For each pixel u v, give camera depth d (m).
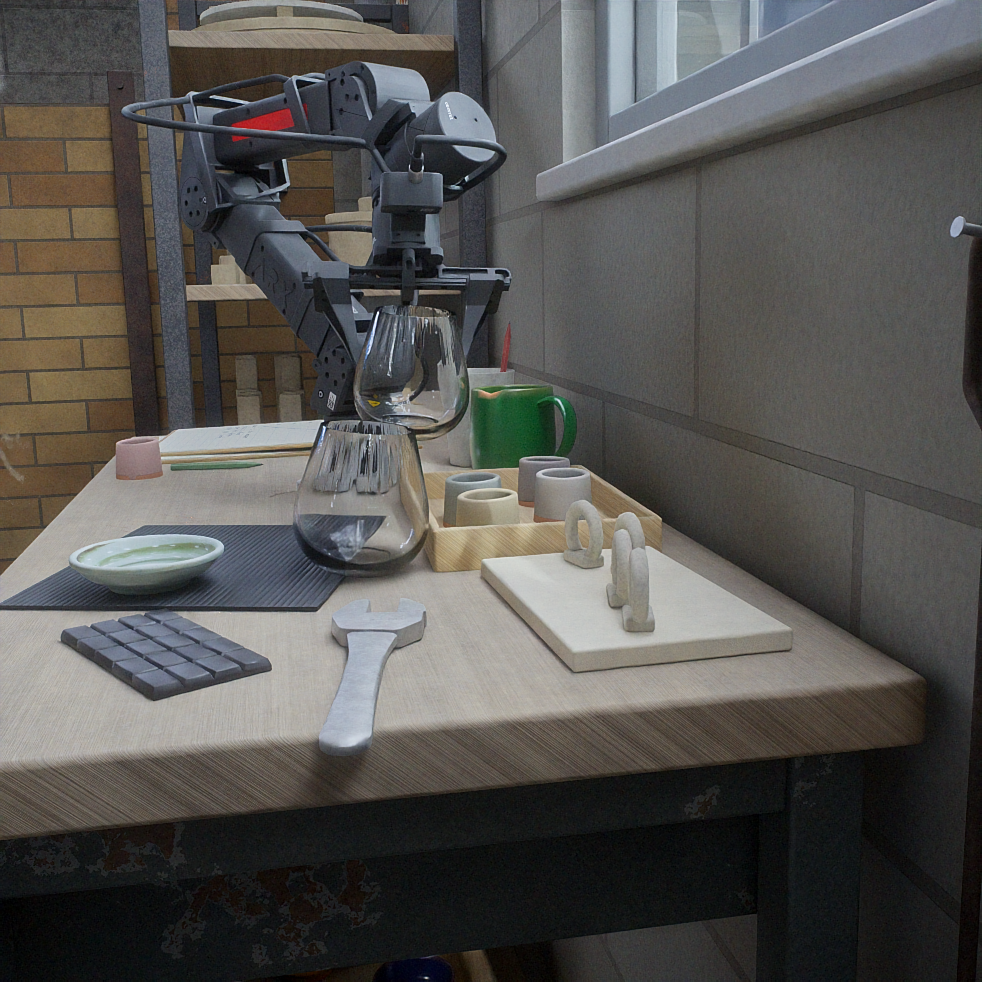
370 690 0.517
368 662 0.553
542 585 0.675
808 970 0.579
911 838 0.593
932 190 0.541
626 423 1.041
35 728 0.502
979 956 0.538
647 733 0.517
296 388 2.080
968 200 0.514
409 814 0.529
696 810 0.556
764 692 0.526
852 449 0.631
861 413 0.619
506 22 1.448
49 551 0.848
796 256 0.685
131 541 0.763
